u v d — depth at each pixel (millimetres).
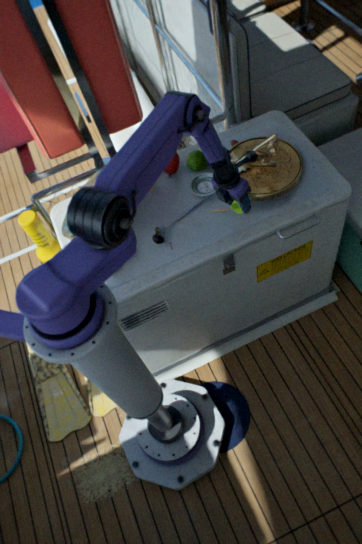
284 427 1549
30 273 701
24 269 2416
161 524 1452
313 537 1369
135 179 705
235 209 1288
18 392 1773
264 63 1864
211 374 1689
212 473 1508
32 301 673
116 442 1612
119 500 1509
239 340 1733
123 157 706
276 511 1421
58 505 1531
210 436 1522
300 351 1682
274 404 1595
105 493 1528
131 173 689
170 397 1549
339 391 1584
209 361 1717
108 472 1560
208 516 1443
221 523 1427
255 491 1460
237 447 1539
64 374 1761
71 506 1523
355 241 1591
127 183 687
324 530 1374
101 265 695
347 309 1741
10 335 787
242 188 1149
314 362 1657
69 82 4155
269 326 1745
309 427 1537
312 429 1532
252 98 1772
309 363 1653
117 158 706
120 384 933
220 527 1422
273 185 1293
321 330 1713
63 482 1568
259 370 1669
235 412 1598
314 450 1496
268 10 2909
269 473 1481
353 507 1394
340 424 1526
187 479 1463
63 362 727
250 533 1401
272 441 1532
